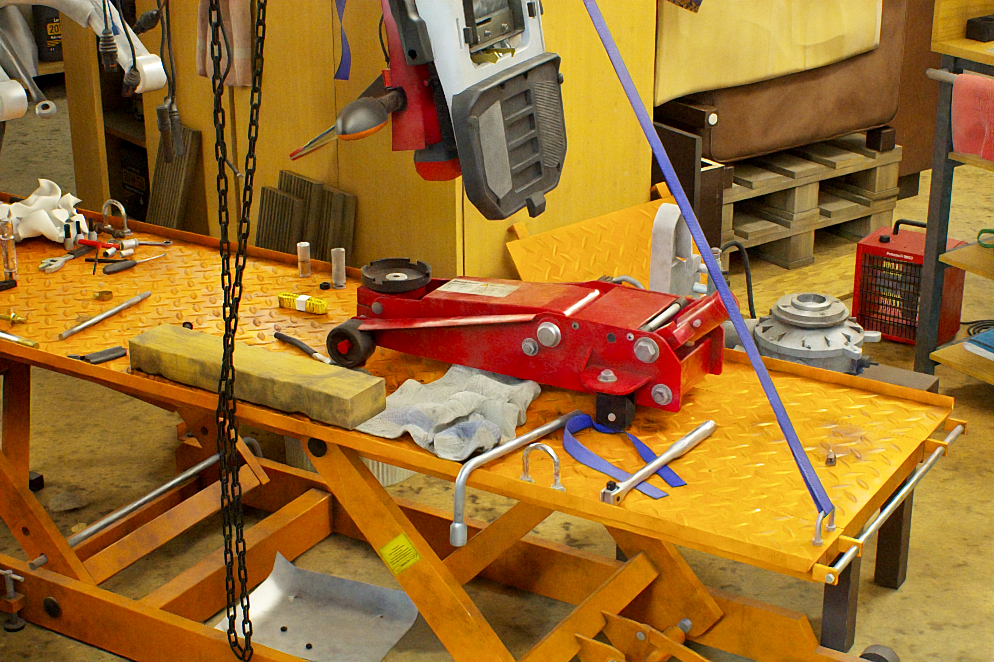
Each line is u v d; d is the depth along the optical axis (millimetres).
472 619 2746
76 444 3983
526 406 2786
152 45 4712
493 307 2883
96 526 3349
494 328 2865
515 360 2865
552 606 3334
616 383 2722
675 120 4743
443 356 2934
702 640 3193
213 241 3542
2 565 3263
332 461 2792
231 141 4531
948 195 4010
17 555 3519
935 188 4004
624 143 4176
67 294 3304
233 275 3397
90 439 4007
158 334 2975
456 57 2472
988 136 3765
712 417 2796
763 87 4691
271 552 3411
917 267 4429
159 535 3379
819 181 5284
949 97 3913
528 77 2638
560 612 3314
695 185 4461
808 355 3132
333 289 3323
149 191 5175
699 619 3144
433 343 2935
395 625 3268
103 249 3537
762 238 4904
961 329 4596
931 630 3252
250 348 2917
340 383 2777
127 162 5222
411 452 2648
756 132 4724
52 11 6737
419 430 2699
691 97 4661
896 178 5153
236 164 4560
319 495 3545
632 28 4086
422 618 3296
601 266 4075
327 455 2793
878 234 4522
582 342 2791
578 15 3963
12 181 5801
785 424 2400
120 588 3400
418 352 2957
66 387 4273
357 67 4037
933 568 3460
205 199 4702
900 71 5007
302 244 3377
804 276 4915
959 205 5539
